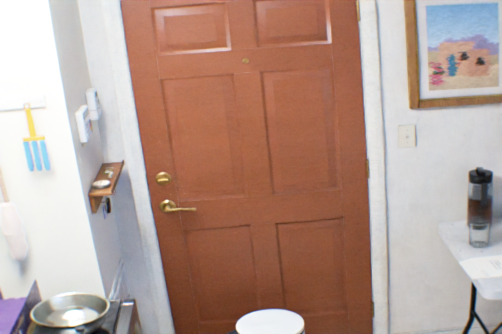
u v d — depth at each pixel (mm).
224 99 3113
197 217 3305
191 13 2975
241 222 3322
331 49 3048
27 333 2364
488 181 3134
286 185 3269
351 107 3144
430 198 3314
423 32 3019
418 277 3464
